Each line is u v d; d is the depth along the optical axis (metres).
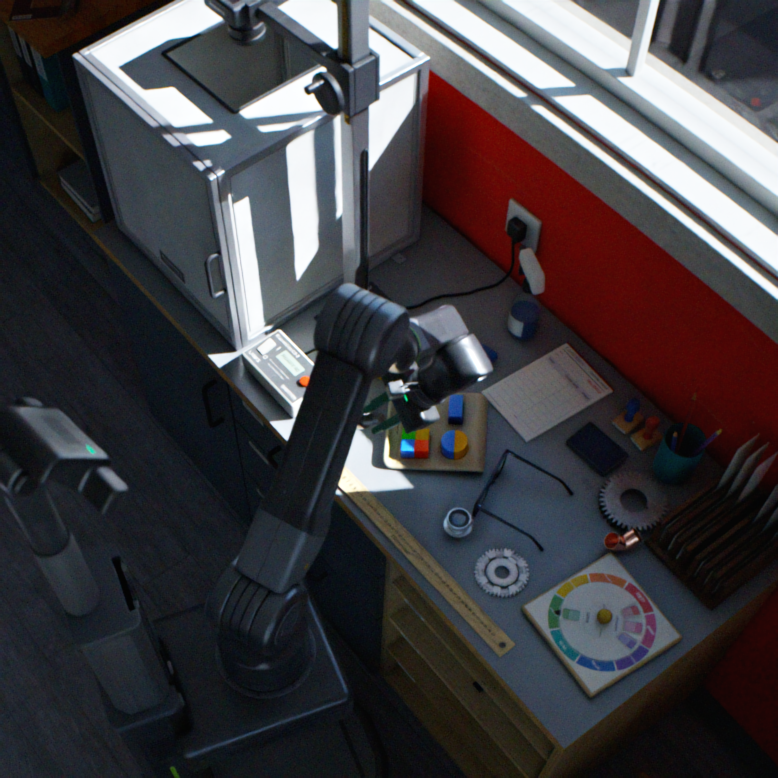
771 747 2.355
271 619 1.543
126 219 2.256
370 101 1.649
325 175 1.900
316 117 1.764
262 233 1.926
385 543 1.943
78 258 3.369
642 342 1.925
